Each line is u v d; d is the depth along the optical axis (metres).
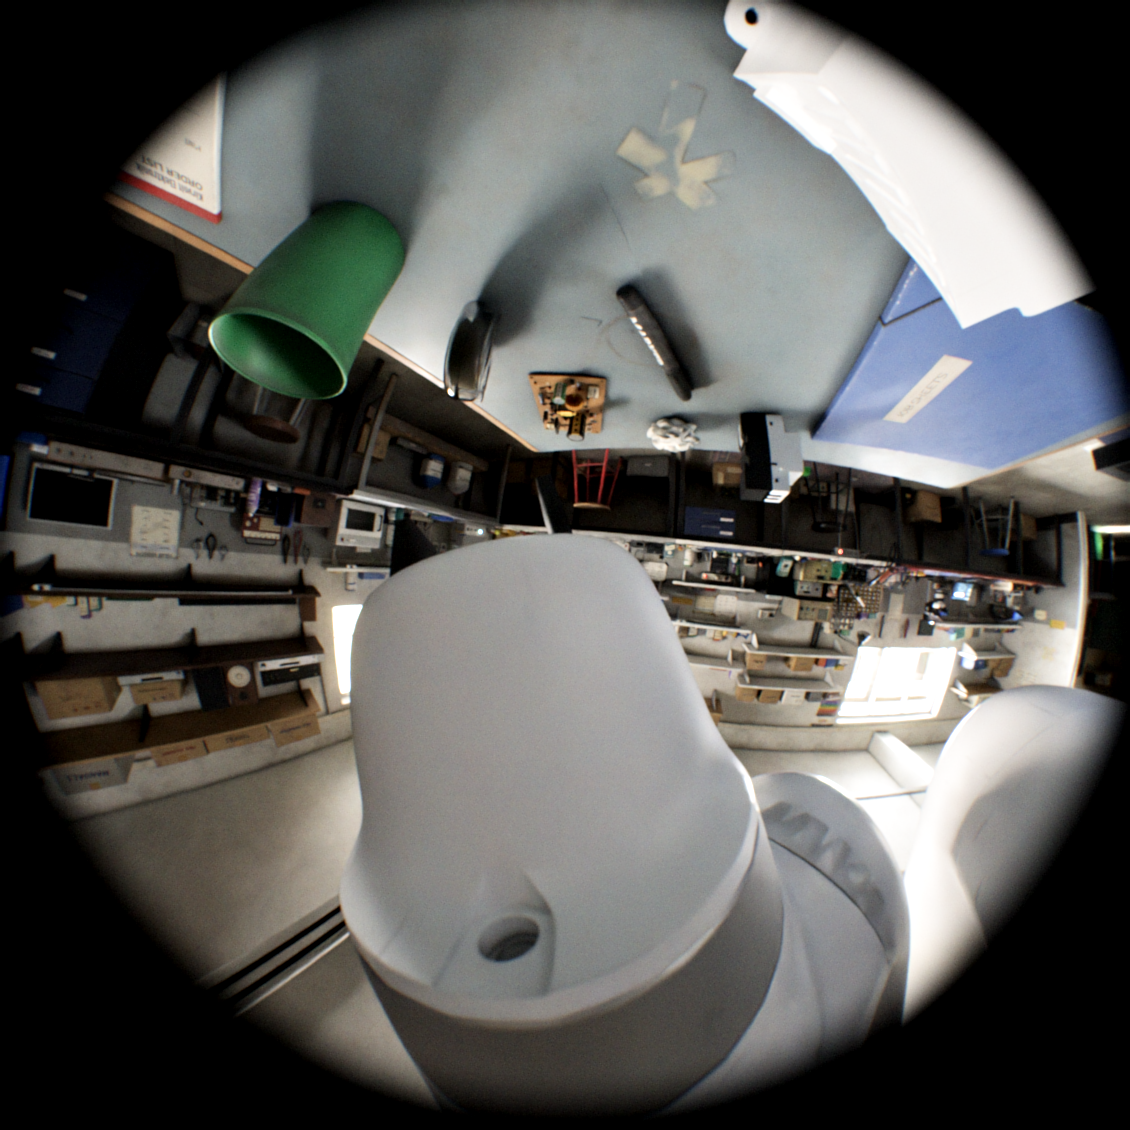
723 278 0.087
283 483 0.666
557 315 0.147
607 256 0.092
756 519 2.009
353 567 1.389
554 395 0.234
